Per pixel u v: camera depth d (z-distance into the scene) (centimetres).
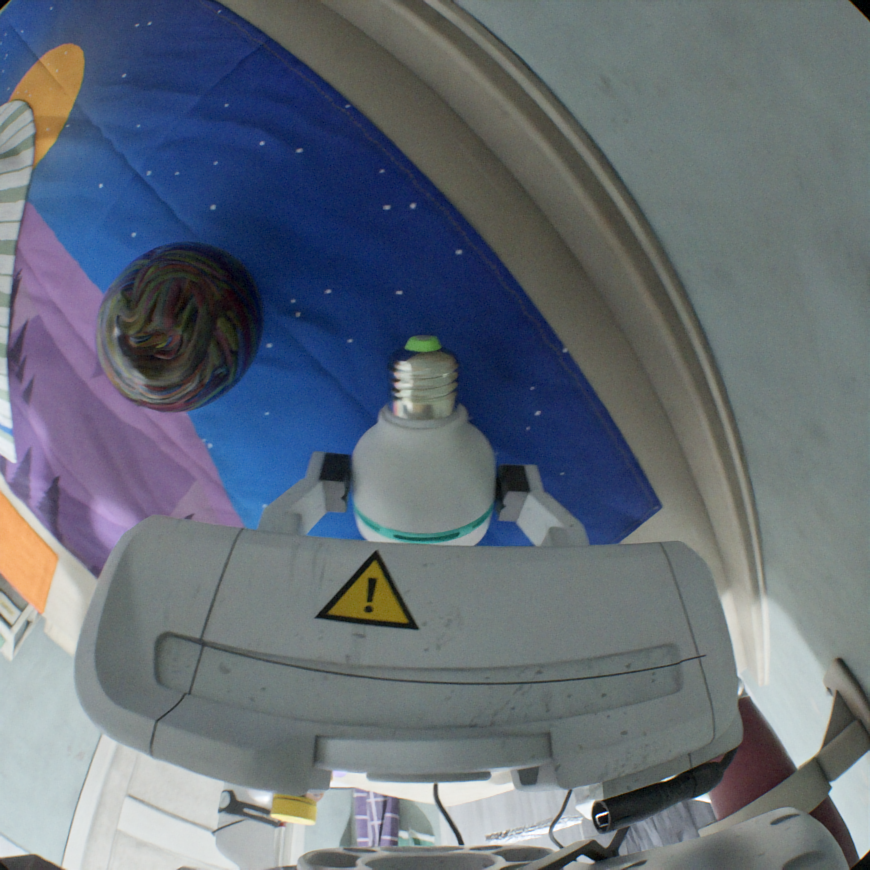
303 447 18.7
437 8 7.4
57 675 76.0
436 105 12.6
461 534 14.3
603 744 6.7
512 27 7.0
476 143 13.5
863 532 7.2
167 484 19.1
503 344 17.2
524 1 5.6
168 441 18.0
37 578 22.5
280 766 5.5
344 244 15.0
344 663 8.2
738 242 7.4
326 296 15.9
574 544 12.4
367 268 15.5
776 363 9.0
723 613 9.5
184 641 7.9
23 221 11.5
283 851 90.6
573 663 8.7
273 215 14.2
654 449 20.2
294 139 12.8
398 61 11.5
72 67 7.7
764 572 19.5
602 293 15.8
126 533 9.6
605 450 19.9
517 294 16.3
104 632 6.8
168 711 5.8
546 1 5.1
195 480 19.1
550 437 19.3
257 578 9.5
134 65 9.1
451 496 13.4
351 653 8.4
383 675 8.2
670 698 7.5
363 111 12.6
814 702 16.3
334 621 8.9
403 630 9.0
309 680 7.9
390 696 7.8
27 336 14.4
